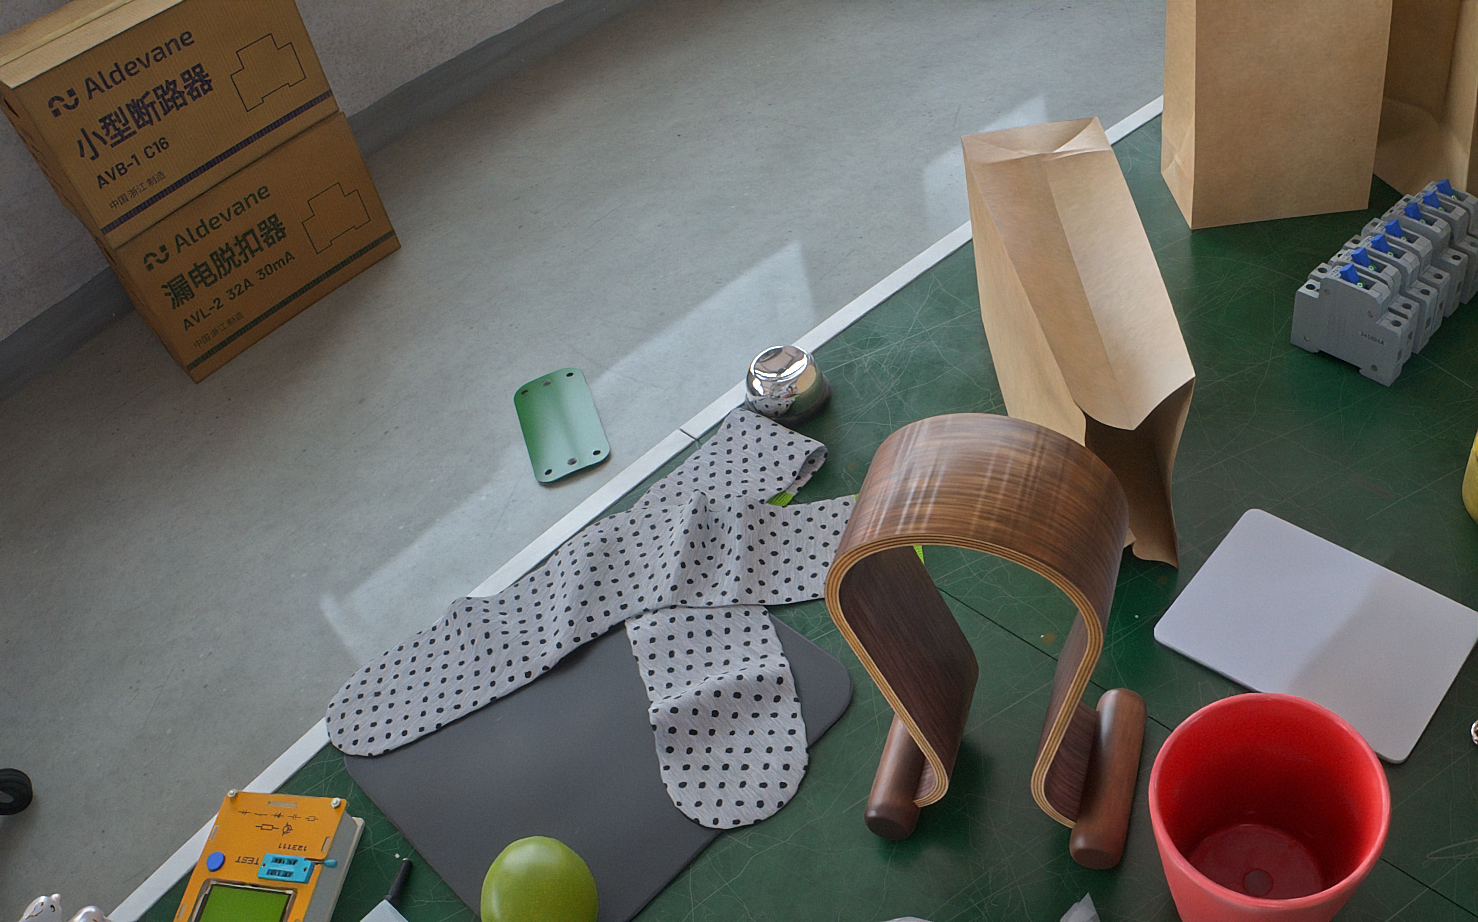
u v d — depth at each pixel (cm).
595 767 66.2
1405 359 85.2
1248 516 75.2
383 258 231.5
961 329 88.4
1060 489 48.6
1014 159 74.6
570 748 67.0
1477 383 84.2
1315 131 90.6
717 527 76.3
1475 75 84.9
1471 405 82.8
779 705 68.2
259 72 189.0
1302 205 95.9
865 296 90.9
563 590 72.9
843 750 66.9
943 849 63.2
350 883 62.0
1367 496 77.6
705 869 62.6
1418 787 64.8
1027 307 67.2
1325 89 88.0
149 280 191.7
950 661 60.4
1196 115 87.8
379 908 53.8
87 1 177.6
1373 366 83.5
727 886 62.0
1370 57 86.4
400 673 70.1
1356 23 84.1
